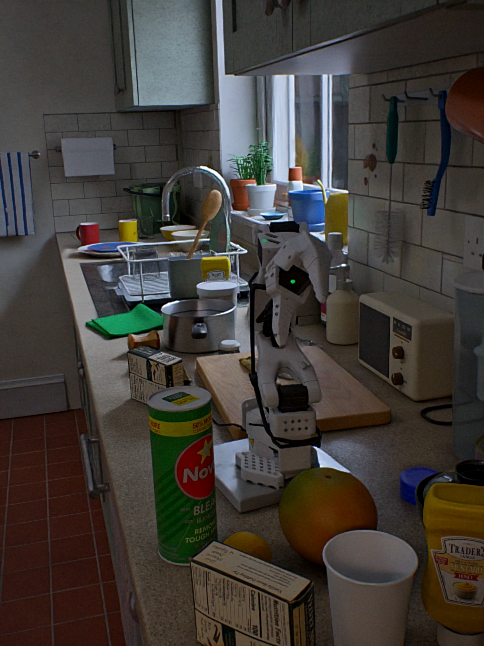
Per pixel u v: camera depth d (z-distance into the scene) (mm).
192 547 739
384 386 1236
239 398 1145
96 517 2582
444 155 1202
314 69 1327
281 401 829
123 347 1518
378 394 1200
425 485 737
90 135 3304
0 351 3446
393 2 745
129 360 1197
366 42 931
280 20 1075
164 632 646
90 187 3362
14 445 3215
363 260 1599
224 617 595
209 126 2859
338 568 627
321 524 693
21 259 3366
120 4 2816
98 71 3251
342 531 692
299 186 2199
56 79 3212
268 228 806
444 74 1214
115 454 1010
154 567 743
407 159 1363
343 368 1270
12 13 3098
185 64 2704
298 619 553
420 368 1142
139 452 1014
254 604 570
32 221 3255
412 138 1337
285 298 737
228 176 2775
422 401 1163
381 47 996
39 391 3525
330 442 1023
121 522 838
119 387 1278
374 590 561
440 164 1210
